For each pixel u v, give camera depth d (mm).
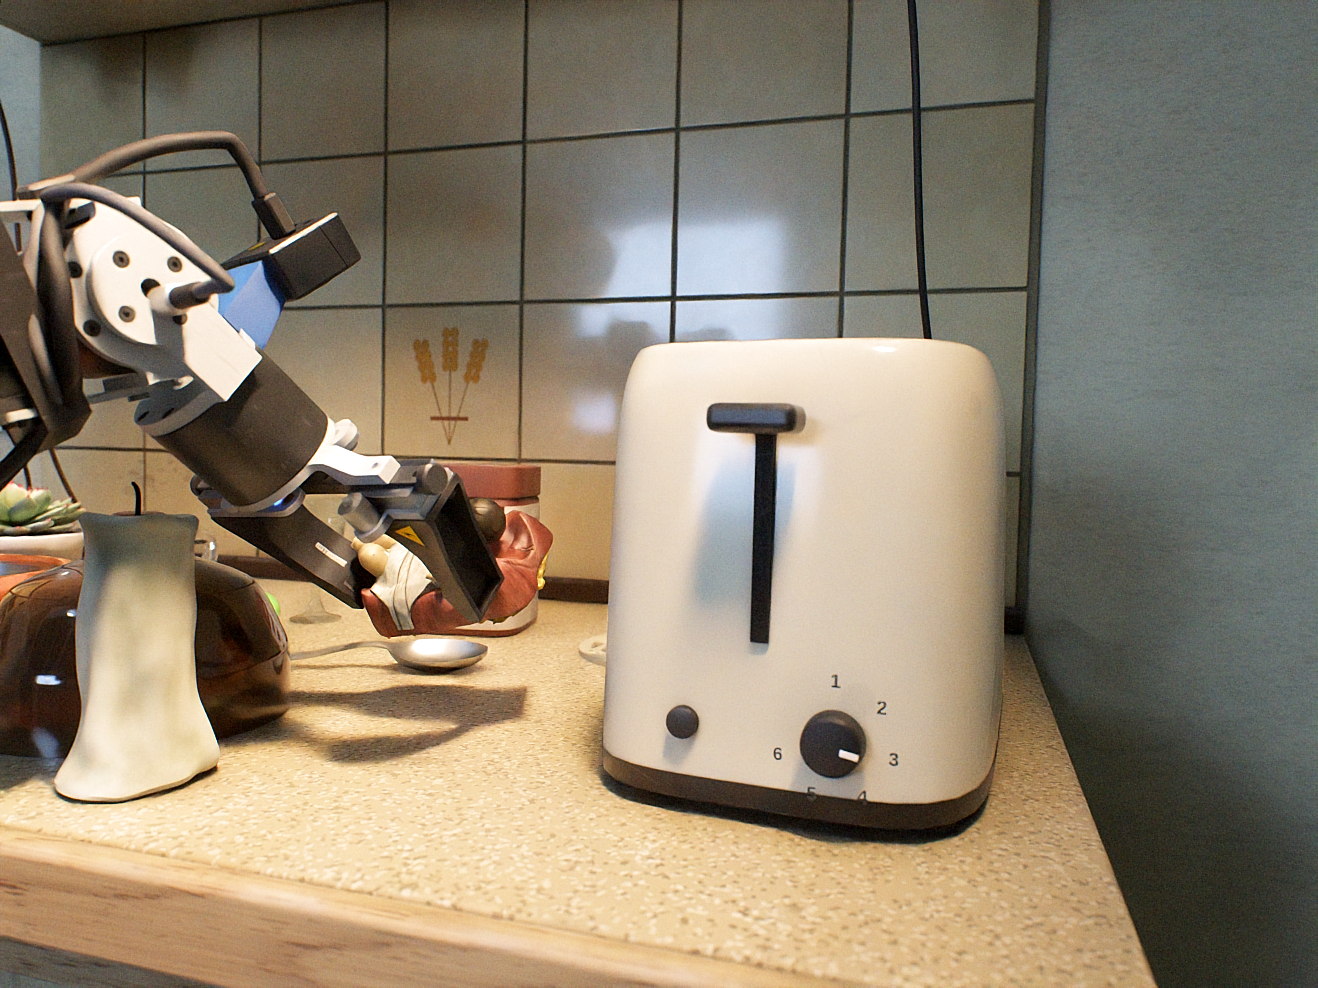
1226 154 746
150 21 1026
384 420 976
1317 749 742
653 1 874
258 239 1013
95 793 379
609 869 332
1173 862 775
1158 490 769
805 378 367
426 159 949
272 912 308
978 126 794
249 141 1010
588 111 896
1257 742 754
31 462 1124
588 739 480
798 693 365
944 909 308
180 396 380
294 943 306
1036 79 782
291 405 400
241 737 471
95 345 337
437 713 521
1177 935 776
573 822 373
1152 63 760
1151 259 765
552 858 340
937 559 355
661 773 386
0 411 326
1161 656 772
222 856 335
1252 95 740
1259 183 741
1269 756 752
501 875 326
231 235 1021
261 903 310
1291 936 752
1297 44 730
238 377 374
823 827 374
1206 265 753
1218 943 767
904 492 354
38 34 1066
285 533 483
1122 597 780
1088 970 274
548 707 538
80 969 362
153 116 1046
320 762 436
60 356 329
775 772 368
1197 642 764
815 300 839
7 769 418
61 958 365
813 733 352
